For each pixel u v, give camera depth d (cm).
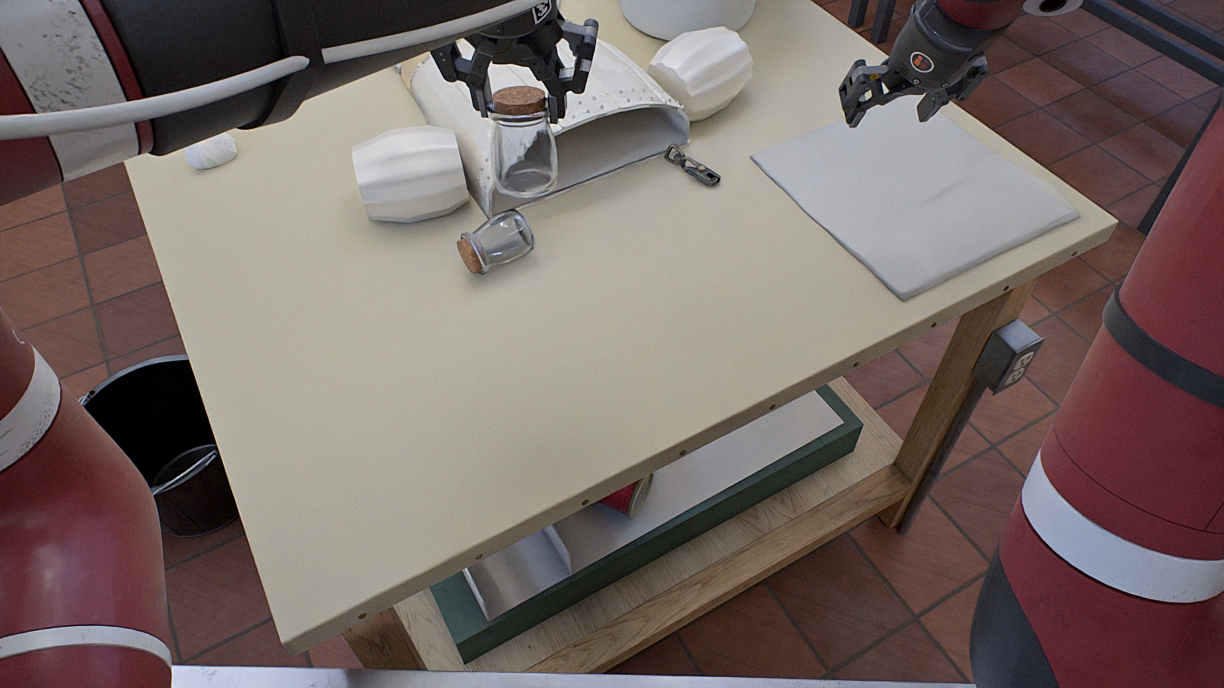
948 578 170.5
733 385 94.5
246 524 84.3
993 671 51.9
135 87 27.2
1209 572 42.2
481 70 67.6
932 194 114.2
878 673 158.9
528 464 88.3
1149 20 270.9
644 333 99.3
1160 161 251.2
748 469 152.5
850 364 98.5
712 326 99.9
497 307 102.1
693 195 114.5
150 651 52.9
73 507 54.1
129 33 26.1
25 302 219.7
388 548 82.5
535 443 89.9
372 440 90.3
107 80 26.5
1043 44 290.6
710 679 83.8
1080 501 43.7
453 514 84.7
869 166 118.0
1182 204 38.4
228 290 104.2
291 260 107.4
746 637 163.3
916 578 170.5
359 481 87.2
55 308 218.3
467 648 136.6
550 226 110.9
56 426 52.8
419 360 97.1
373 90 130.3
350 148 121.5
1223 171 36.2
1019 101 270.4
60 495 53.6
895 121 124.3
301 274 105.8
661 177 116.9
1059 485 44.9
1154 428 39.7
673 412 92.2
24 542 51.9
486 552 84.7
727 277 104.9
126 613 52.7
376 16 31.7
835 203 113.3
